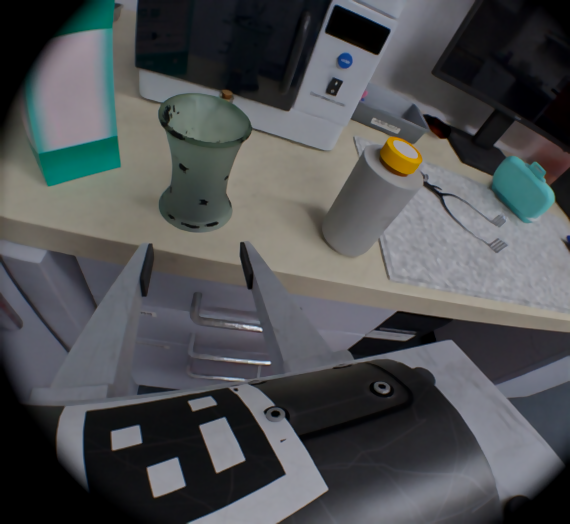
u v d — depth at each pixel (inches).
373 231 10.92
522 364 31.18
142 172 11.19
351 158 17.83
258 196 12.76
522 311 14.79
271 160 14.73
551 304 16.10
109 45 7.48
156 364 22.12
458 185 20.99
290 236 11.99
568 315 16.44
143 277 4.63
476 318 14.75
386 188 9.39
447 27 23.74
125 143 11.81
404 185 9.39
